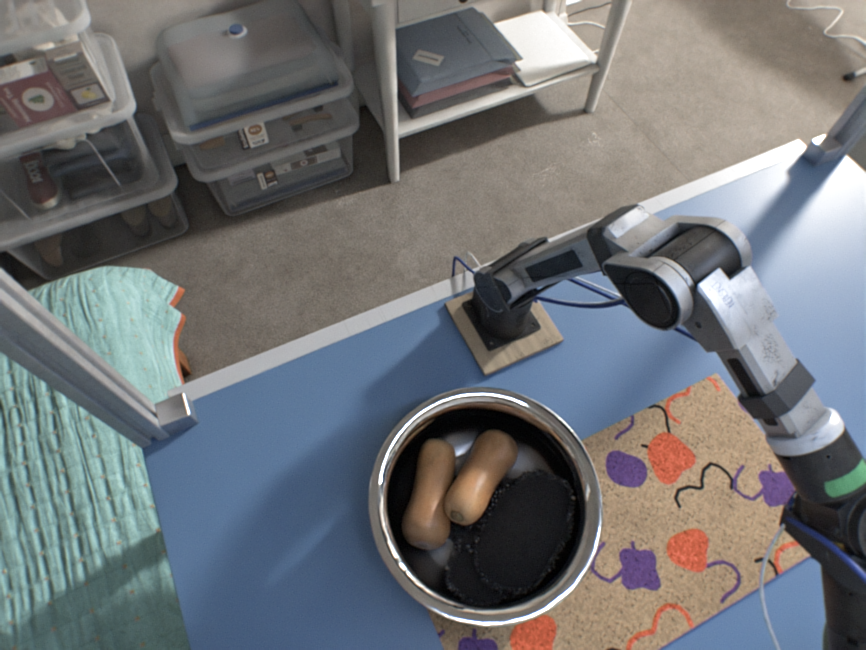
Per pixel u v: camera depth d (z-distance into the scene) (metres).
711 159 2.273
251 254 2.021
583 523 0.628
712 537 0.715
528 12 2.419
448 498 0.664
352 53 2.113
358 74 2.167
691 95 2.458
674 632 0.663
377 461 0.650
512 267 0.693
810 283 0.910
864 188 1.011
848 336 0.863
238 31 1.711
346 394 0.809
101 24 1.724
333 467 0.758
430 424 0.709
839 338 0.861
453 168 2.232
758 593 0.688
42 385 1.151
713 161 2.267
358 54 2.214
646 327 0.867
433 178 2.205
